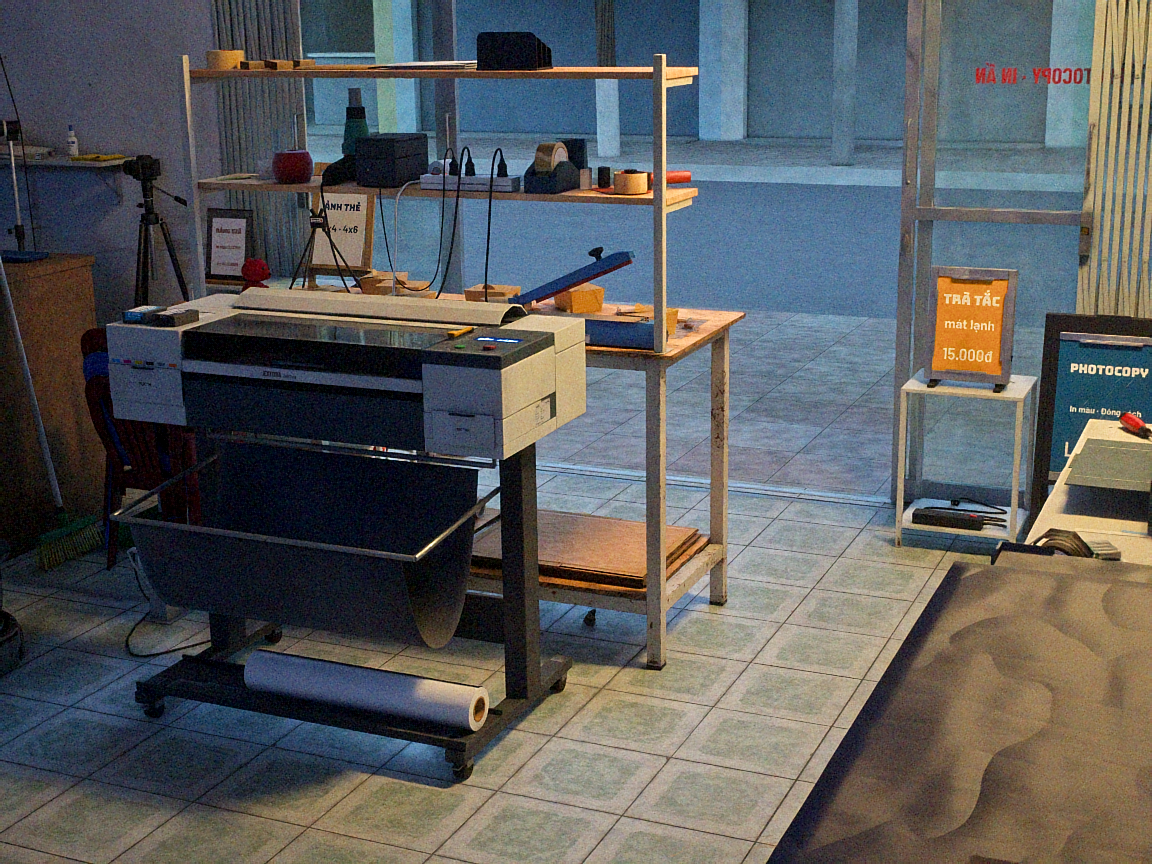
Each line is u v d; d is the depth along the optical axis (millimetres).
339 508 3932
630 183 4001
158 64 6317
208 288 6061
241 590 3732
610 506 5640
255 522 4023
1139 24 4858
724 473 4601
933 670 935
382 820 3505
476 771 3720
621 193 4015
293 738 3902
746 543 5236
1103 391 4895
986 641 976
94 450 5518
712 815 3503
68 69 6497
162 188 6452
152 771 3746
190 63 6256
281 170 4380
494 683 4197
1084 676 927
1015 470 4955
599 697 4103
